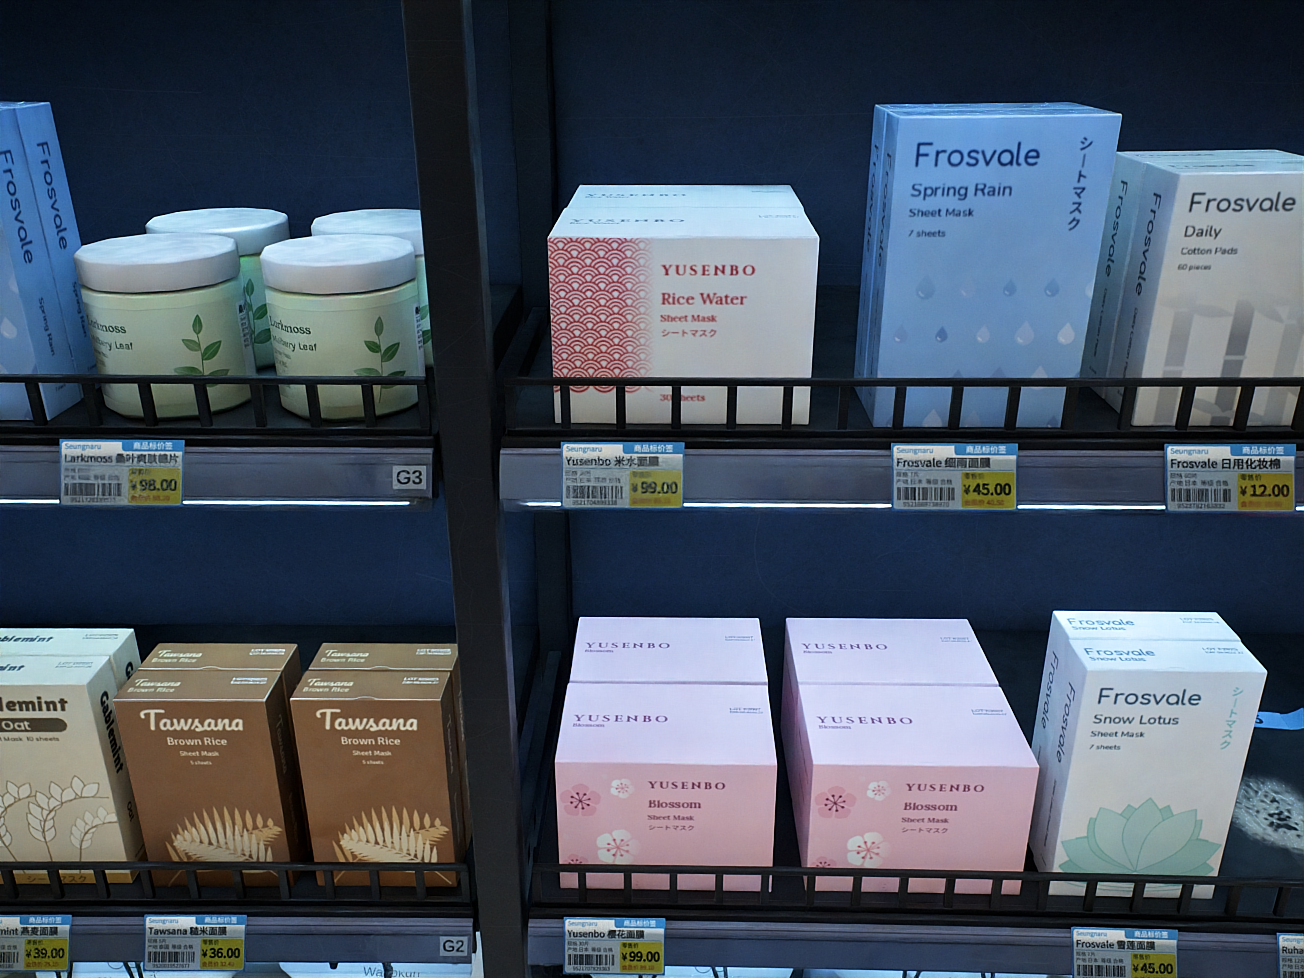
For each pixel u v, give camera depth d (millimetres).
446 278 595
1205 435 631
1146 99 927
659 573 1113
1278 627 1120
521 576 1118
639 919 770
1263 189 598
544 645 1115
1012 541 1090
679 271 623
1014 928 769
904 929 768
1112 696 724
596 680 845
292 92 940
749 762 751
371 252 652
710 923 773
